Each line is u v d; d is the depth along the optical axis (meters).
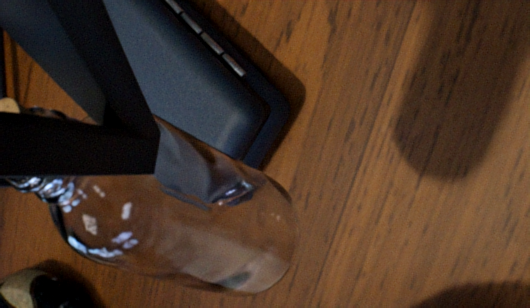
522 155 0.266
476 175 0.275
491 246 0.272
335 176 0.308
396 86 0.293
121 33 0.323
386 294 0.294
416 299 0.287
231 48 0.325
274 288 0.324
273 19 0.325
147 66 0.314
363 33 0.301
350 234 0.304
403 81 0.292
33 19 0.114
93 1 0.119
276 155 0.323
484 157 0.274
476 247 0.275
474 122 0.276
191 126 0.300
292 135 0.319
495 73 0.272
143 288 0.370
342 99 0.306
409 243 0.289
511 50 0.269
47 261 0.417
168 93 0.307
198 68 0.300
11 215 0.437
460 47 0.279
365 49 0.301
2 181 0.154
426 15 0.287
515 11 0.268
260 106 0.296
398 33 0.293
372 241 0.298
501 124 0.271
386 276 0.295
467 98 0.278
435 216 0.284
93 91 0.129
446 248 0.281
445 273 0.281
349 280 0.304
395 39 0.294
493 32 0.273
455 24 0.281
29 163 0.096
